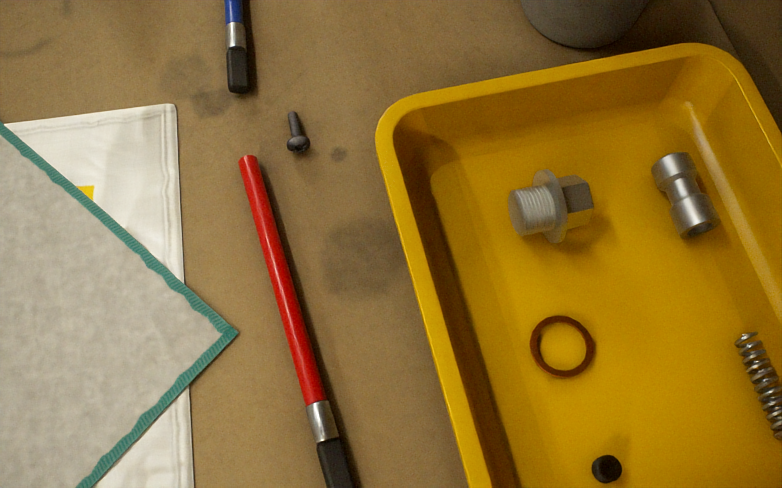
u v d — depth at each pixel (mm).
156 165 319
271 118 330
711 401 279
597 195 314
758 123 298
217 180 317
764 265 300
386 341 290
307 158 322
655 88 323
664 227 308
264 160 322
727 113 313
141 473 268
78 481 265
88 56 343
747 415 277
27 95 334
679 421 276
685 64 315
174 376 281
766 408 272
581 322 291
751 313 294
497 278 298
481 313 292
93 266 299
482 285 297
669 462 270
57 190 312
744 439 273
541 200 284
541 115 319
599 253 303
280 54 345
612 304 294
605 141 325
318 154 323
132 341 286
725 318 293
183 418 276
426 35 350
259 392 281
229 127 328
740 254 304
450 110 304
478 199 313
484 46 348
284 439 274
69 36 348
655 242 306
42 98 334
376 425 277
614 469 262
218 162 321
